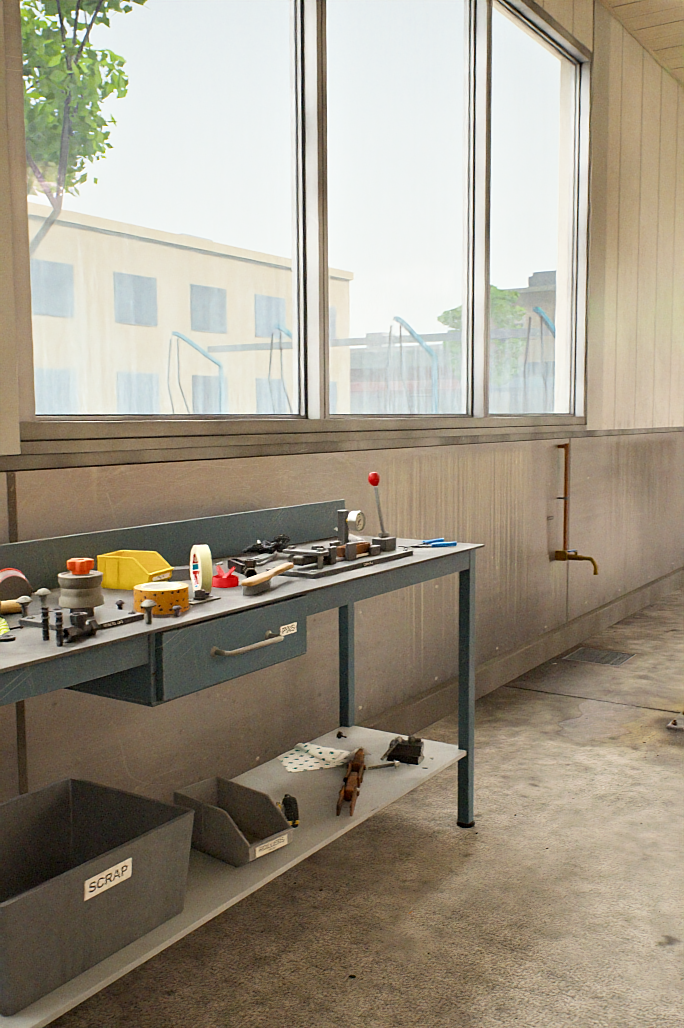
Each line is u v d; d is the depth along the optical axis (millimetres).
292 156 3460
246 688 3221
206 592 2212
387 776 2919
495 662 4746
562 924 2557
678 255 7182
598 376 5860
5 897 2149
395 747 3048
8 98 2350
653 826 3163
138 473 2765
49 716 2545
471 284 4564
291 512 3119
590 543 5919
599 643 5696
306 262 3468
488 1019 2157
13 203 2377
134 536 2553
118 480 2703
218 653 2034
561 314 5762
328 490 3559
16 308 2400
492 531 4747
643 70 6298
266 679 3308
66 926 1836
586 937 2493
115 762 2748
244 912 2628
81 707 2634
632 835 3096
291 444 3355
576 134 5582
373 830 3143
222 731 3130
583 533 5808
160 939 2015
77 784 2296
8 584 2074
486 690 4661
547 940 2480
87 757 2661
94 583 1929
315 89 3385
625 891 2732
